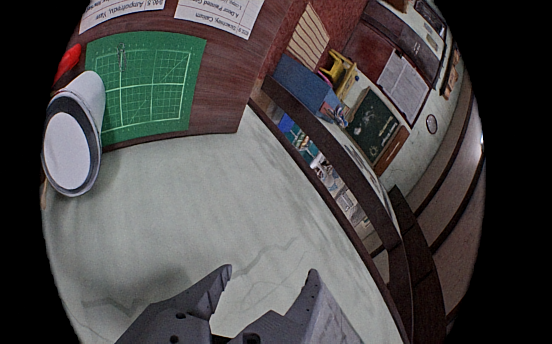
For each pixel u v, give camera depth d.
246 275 0.149
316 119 1.135
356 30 1.513
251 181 0.250
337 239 0.277
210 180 0.205
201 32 0.127
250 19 0.150
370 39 1.394
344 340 0.128
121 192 0.113
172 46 0.113
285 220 0.235
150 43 0.089
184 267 0.119
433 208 0.697
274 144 0.384
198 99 0.198
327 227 0.284
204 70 0.171
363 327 0.154
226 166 0.240
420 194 1.112
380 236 0.858
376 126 1.782
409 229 0.750
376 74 1.554
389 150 1.638
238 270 0.148
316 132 1.160
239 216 0.194
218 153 0.249
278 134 0.416
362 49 1.584
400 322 0.174
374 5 0.968
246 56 0.198
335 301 0.175
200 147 0.234
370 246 1.818
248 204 0.216
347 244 0.286
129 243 0.094
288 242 0.209
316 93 1.166
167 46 0.108
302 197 0.301
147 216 0.123
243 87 0.242
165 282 0.099
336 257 0.241
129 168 0.135
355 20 1.357
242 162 0.268
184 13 0.093
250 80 0.241
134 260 0.089
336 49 1.742
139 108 0.129
